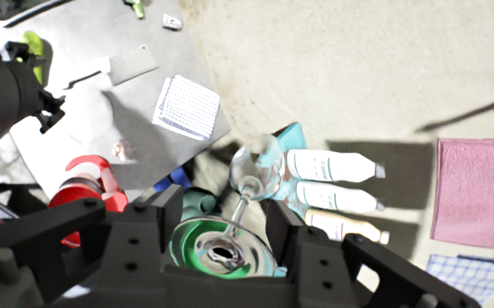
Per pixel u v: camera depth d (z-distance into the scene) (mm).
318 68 419
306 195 512
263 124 641
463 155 172
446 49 217
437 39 220
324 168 427
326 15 337
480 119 218
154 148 541
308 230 72
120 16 432
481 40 158
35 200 721
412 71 284
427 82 273
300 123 541
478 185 168
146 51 495
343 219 494
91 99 412
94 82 413
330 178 434
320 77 429
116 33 434
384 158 418
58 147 359
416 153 353
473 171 166
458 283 237
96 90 419
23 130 291
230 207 1224
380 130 394
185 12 578
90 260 52
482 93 197
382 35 289
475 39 166
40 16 273
